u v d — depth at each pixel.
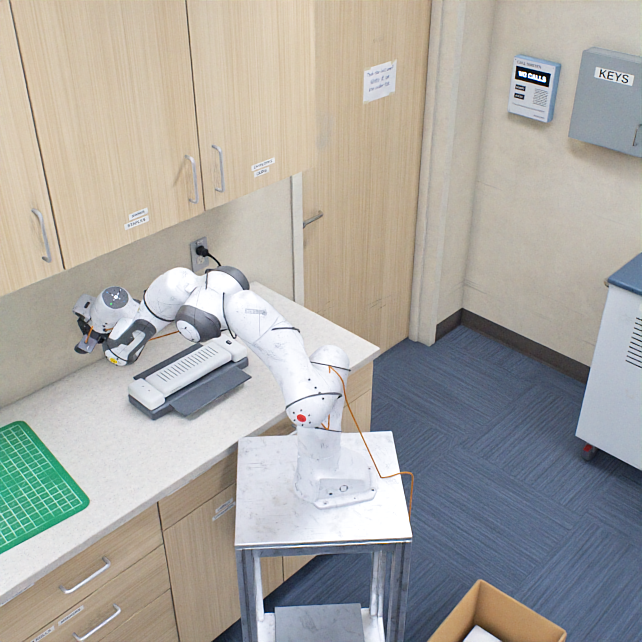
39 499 2.160
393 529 2.042
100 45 1.878
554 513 3.316
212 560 2.538
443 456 3.594
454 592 3.000
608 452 3.417
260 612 2.705
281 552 2.032
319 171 3.299
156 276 2.728
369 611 2.759
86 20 1.829
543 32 3.433
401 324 4.239
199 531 2.429
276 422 2.454
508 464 3.551
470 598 2.715
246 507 2.106
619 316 3.110
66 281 2.473
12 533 2.064
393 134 3.559
